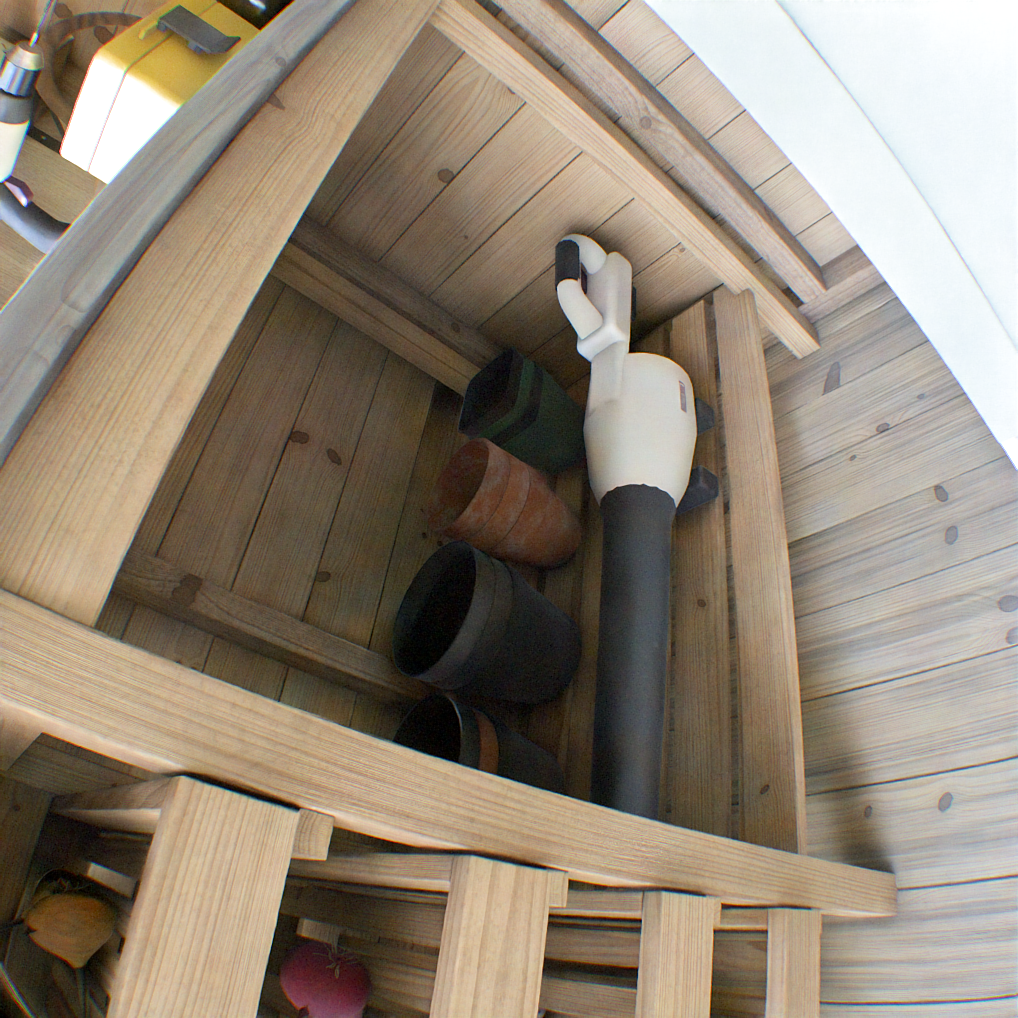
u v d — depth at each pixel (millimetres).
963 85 416
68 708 261
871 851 697
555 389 1174
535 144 1037
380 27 625
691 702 777
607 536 805
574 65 862
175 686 295
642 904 436
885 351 1010
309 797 316
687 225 975
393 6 658
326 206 1171
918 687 748
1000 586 721
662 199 946
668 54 893
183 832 265
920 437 897
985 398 647
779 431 1118
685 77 917
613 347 920
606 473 836
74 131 460
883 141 459
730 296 1076
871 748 758
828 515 967
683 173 974
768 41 416
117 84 431
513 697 936
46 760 636
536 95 843
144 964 232
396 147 1065
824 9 397
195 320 376
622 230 1148
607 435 851
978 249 523
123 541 307
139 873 434
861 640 837
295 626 943
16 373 267
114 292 348
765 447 871
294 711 328
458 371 1292
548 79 824
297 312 1241
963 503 804
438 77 961
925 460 876
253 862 279
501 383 1216
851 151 470
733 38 418
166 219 379
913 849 661
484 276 1265
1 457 270
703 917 443
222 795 283
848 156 474
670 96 944
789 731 662
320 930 759
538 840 392
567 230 1163
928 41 397
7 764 529
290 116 491
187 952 245
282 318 1213
